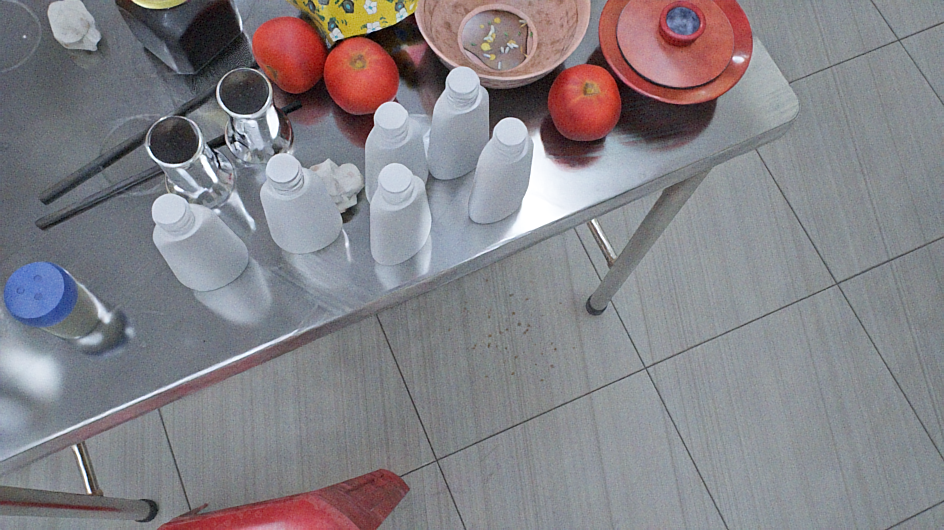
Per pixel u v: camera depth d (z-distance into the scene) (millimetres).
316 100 709
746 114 721
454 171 674
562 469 1347
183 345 635
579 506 1329
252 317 645
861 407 1400
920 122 1586
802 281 1471
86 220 666
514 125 557
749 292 1460
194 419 1352
